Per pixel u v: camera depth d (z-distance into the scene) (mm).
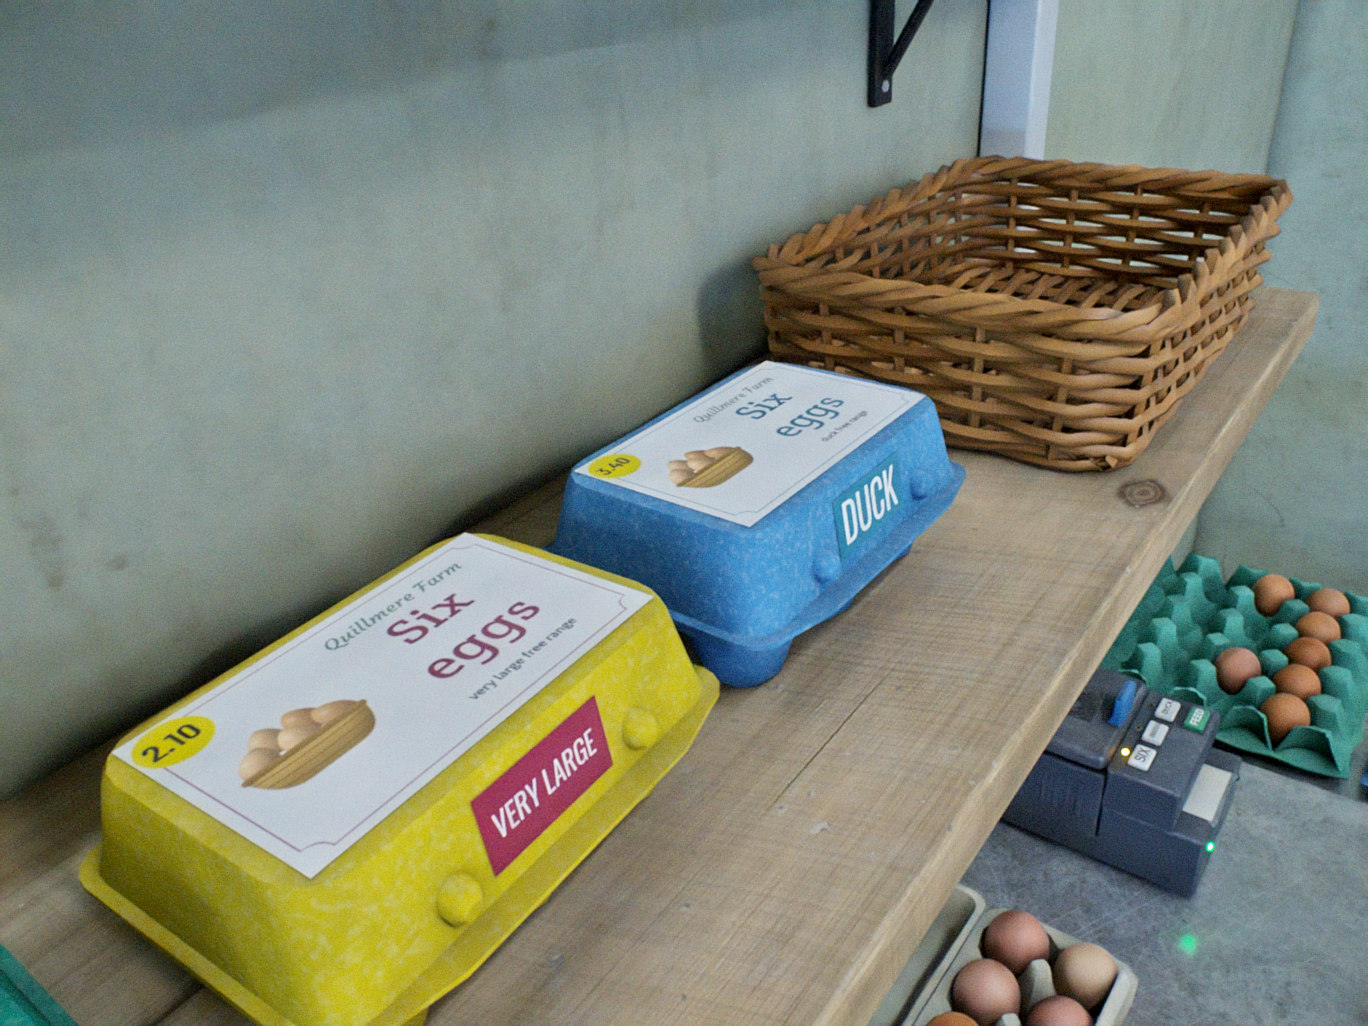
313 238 409
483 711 274
